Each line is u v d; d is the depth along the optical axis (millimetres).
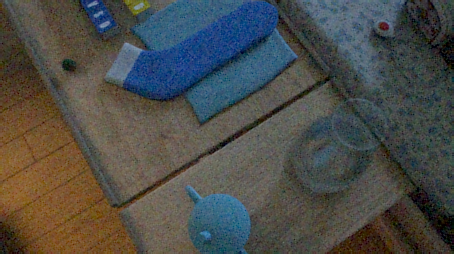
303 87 640
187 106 632
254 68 649
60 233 1310
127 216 578
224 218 470
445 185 809
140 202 584
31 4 699
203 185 591
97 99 638
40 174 1376
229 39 660
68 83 648
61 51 668
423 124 848
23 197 1351
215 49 654
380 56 902
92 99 639
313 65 653
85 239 1303
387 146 598
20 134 1425
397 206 877
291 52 658
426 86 876
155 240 566
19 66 1514
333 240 563
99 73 654
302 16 947
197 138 615
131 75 642
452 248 922
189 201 583
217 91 637
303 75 647
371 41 915
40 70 643
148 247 563
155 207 581
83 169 1380
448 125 846
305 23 946
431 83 879
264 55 657
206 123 623
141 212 579
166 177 599
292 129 617
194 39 660
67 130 1427
